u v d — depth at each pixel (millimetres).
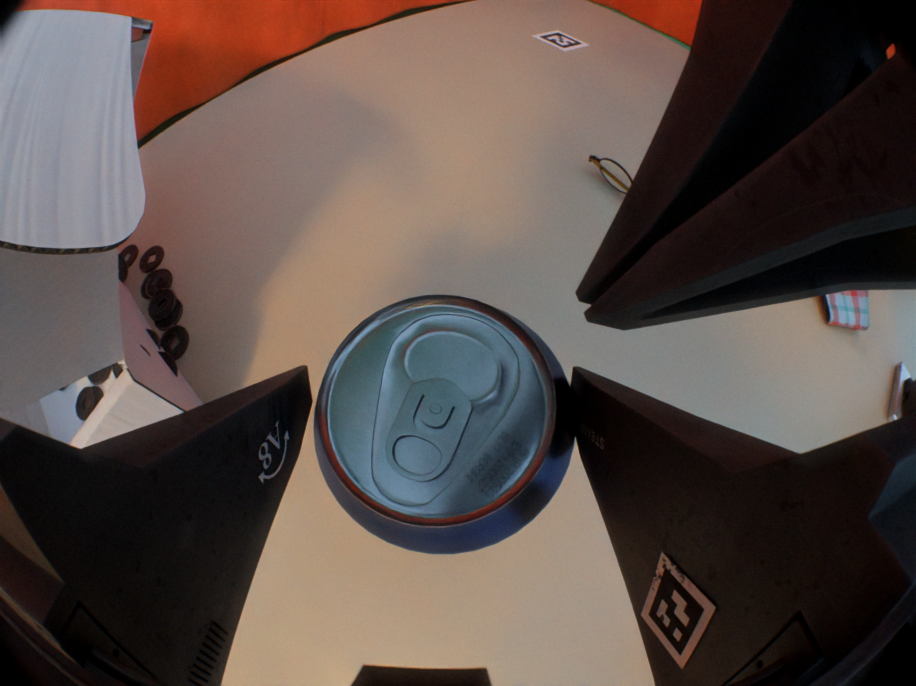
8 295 64
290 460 85
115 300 123
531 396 83
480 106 369
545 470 82
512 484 77
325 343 258
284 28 401
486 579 199
